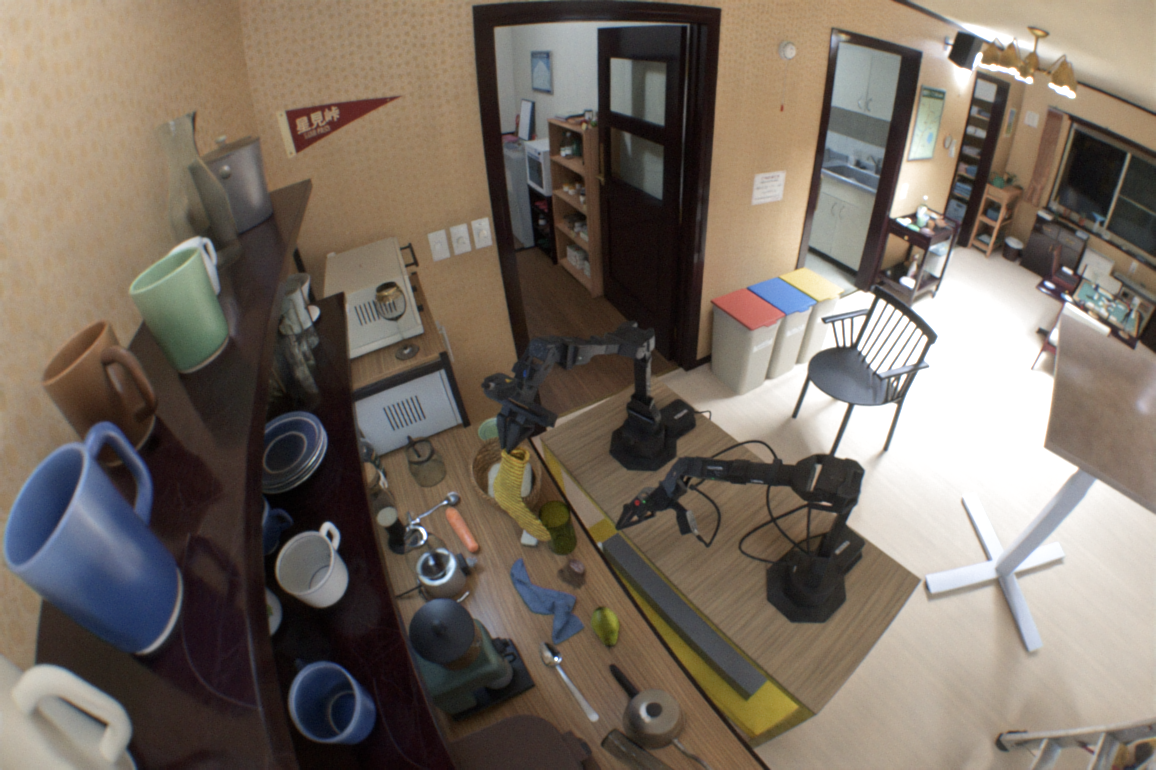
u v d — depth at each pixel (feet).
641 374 4.111
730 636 3.184
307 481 1.713
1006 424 8.674
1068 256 13.625
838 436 7.503
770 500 4.232
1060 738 2.956
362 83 3.879
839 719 4.497
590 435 4.810
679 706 2.424
